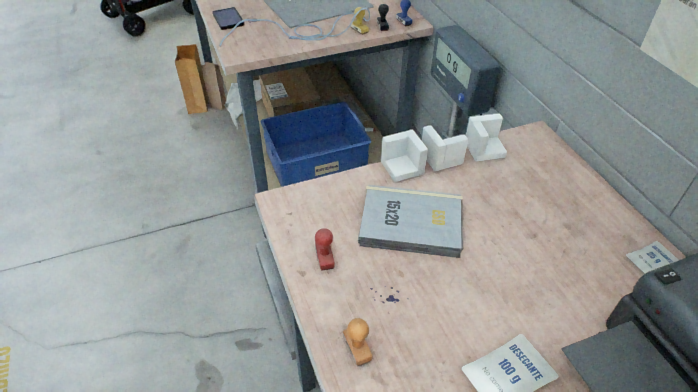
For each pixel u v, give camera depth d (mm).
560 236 1054
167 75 3057
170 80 3020
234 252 2137
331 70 2772
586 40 1129
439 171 1189
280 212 1097
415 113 2053
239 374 1770
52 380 1752
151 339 1860
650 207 1080
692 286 772
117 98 2892
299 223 1076
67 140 2635
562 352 876
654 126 1021
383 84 2292
